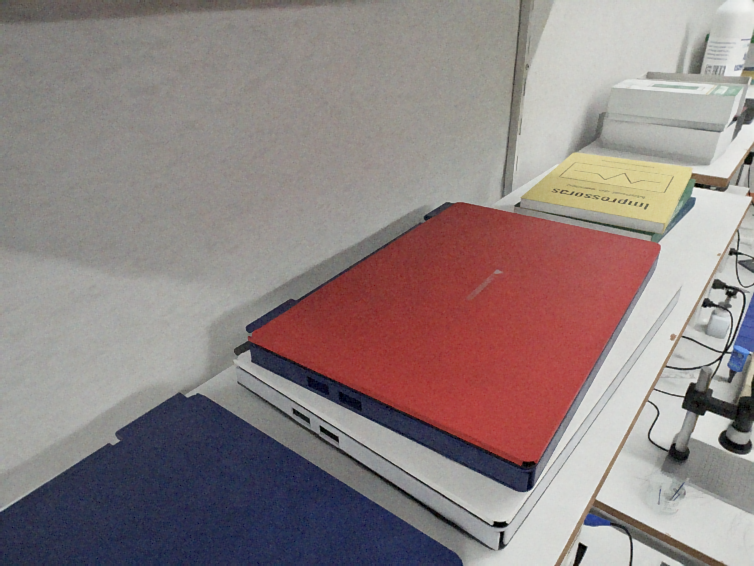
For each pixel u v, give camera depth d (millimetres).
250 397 396
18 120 280
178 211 369
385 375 335
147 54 322
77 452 361
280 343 367
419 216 614
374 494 319
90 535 271
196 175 372
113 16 302
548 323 380
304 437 360
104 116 313
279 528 271
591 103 955
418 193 598
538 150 829
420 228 531
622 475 1220
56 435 346
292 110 423
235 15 361
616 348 395
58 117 295
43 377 329
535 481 286
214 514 280
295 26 402
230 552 261
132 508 284
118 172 329
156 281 371
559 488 319
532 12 659
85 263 329
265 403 390
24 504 288
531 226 528
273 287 462
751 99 1218
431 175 609
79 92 299
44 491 295
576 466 333
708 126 829
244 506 283
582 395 339
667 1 1144
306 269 489
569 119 893
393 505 312
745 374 1513
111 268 343
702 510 1135
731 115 820
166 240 368
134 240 350
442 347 358
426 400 314
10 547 266
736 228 640
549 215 606
